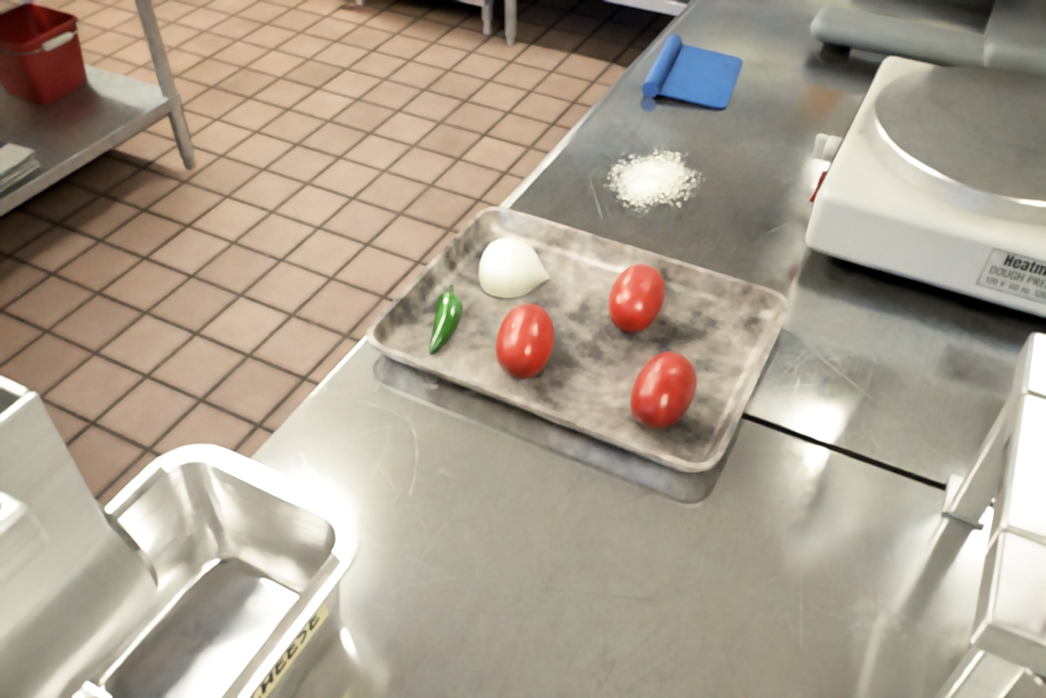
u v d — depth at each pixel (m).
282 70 3.100
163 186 2.578
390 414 0.763
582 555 0.662
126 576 0.403
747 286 0.852
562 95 2.983
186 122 2.841
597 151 1.071
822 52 1.266
